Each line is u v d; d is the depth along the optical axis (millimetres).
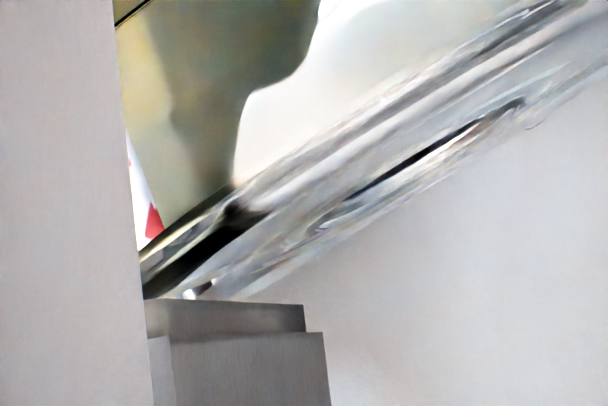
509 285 164
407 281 166
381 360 166
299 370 111
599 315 163
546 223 164
